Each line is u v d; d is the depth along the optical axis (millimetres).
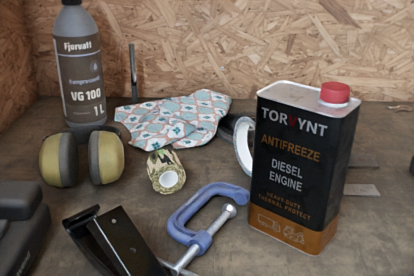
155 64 963
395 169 717
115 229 472
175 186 644
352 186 664
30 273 498
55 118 885
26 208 502
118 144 642
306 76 971
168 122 819
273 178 523
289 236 540
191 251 509
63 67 785
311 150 473
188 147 779
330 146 458
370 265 516
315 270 507
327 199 490
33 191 521
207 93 923
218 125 842
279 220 541
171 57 955
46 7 909
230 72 969
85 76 792
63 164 605
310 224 512
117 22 921
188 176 690
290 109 472
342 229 575
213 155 753
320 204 493
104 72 974
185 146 770
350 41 932
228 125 828
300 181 498
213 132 790
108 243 462
